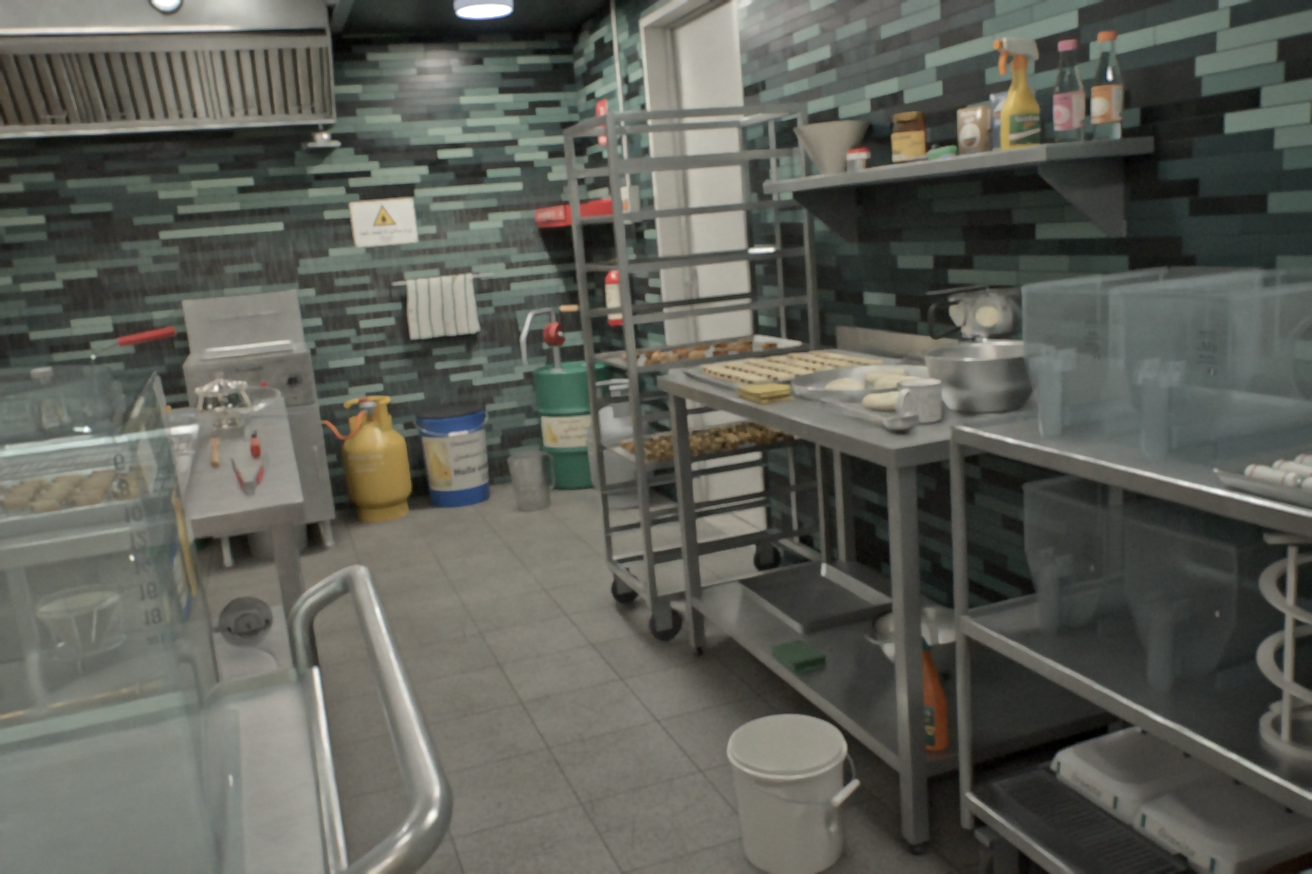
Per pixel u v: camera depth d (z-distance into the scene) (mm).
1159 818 1787
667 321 4744
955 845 2188
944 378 2184
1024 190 2441
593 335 5728
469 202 5386
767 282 3747
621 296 3116
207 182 4956
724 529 4508
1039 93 2350
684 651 3278
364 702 3111
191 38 4450
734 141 4121
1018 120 2199
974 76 2546
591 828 2361
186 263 4980
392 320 5348
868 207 3065
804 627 2809
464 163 5347
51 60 4352
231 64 4605
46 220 4756
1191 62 1970
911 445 1963
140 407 717
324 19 4598
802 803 2061
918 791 2131
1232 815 1756
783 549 3952
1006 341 2329
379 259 5279
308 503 4612
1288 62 1792
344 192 5171
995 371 2122
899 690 2106
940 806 2332
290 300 5034
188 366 4375
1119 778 1895
